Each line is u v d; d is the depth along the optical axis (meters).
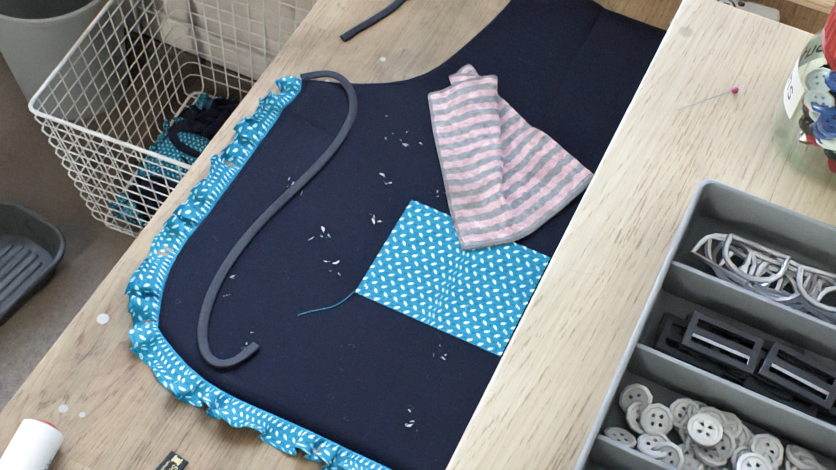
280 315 1.407
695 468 0.494
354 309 1.417
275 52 2.574
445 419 1.340
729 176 0.594
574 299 0.548
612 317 0.544
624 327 0.541
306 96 1.588
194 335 1.386
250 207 1.494
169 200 1.495
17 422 1.315
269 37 2.542
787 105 0.584
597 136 1.588
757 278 0.538
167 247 1.455
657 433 0.503
